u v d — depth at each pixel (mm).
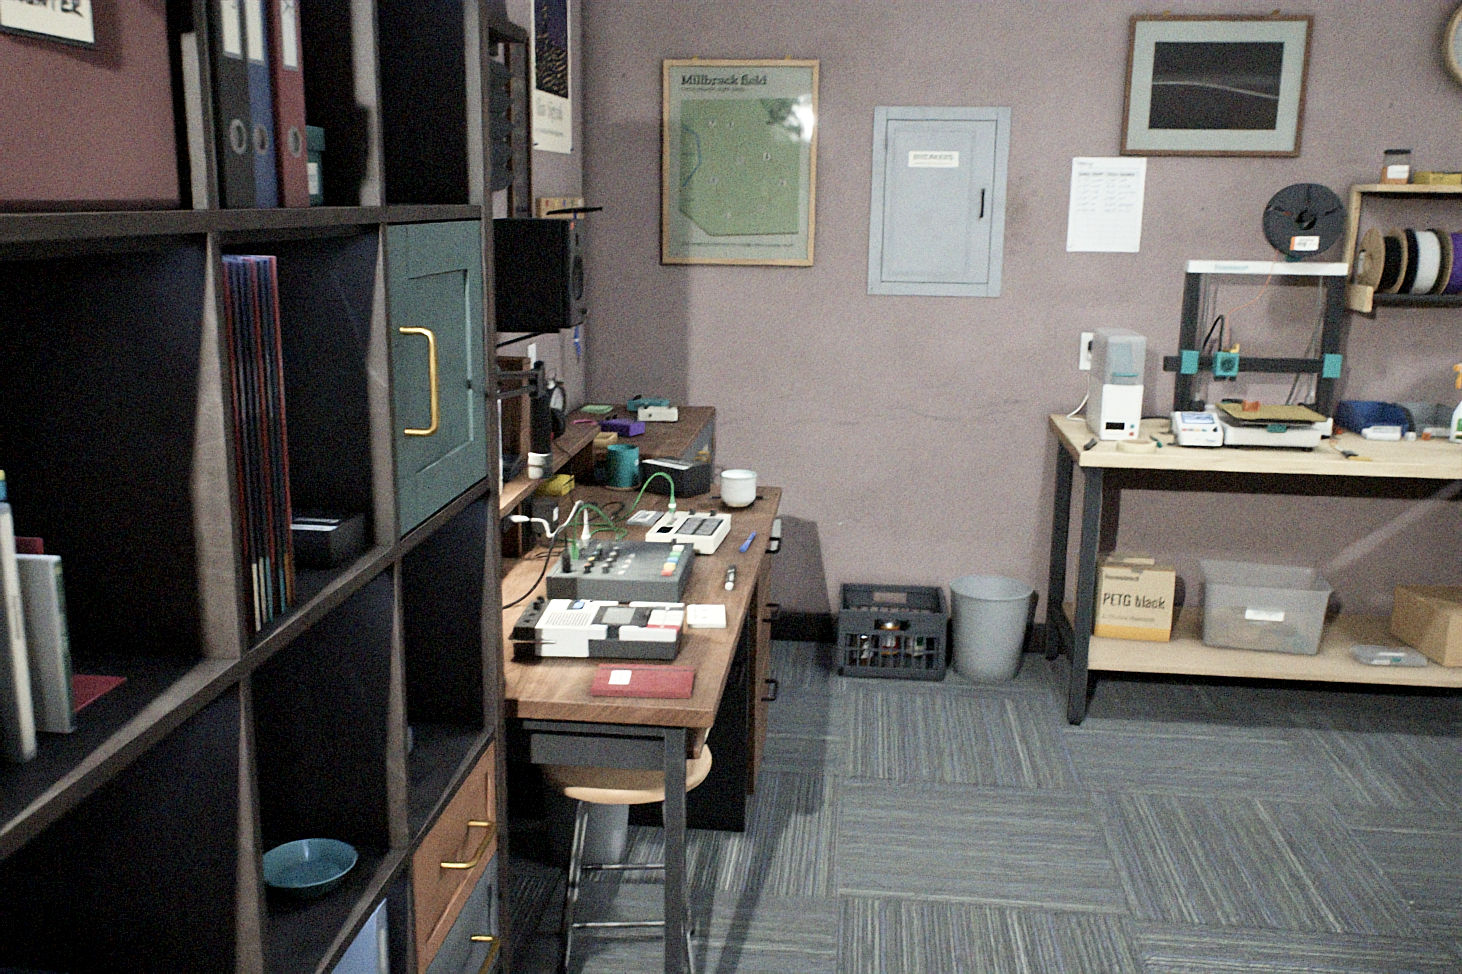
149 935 1117
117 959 1126
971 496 4264
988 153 4024
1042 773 3432
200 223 965
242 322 1080
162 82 922
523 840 3040
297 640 1429
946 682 4066
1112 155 3990
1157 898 2825
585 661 2084
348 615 1416
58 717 901
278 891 1357
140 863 1103
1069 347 4127
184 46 950
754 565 2636
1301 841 3086
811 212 4109
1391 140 3895
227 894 1100
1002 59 3965
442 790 1616
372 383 1357
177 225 933
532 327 3059
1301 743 3644
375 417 1364
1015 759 3515
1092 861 2979
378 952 1464
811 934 2670
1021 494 4245
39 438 1029
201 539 1033
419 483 1467
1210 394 4111
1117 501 4215
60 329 1008
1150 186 3997
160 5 916
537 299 3038
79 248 836
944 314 4148
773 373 4248
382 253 1327
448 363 1568
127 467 1026
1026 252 4079
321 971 1240
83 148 833
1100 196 4018
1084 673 3706
